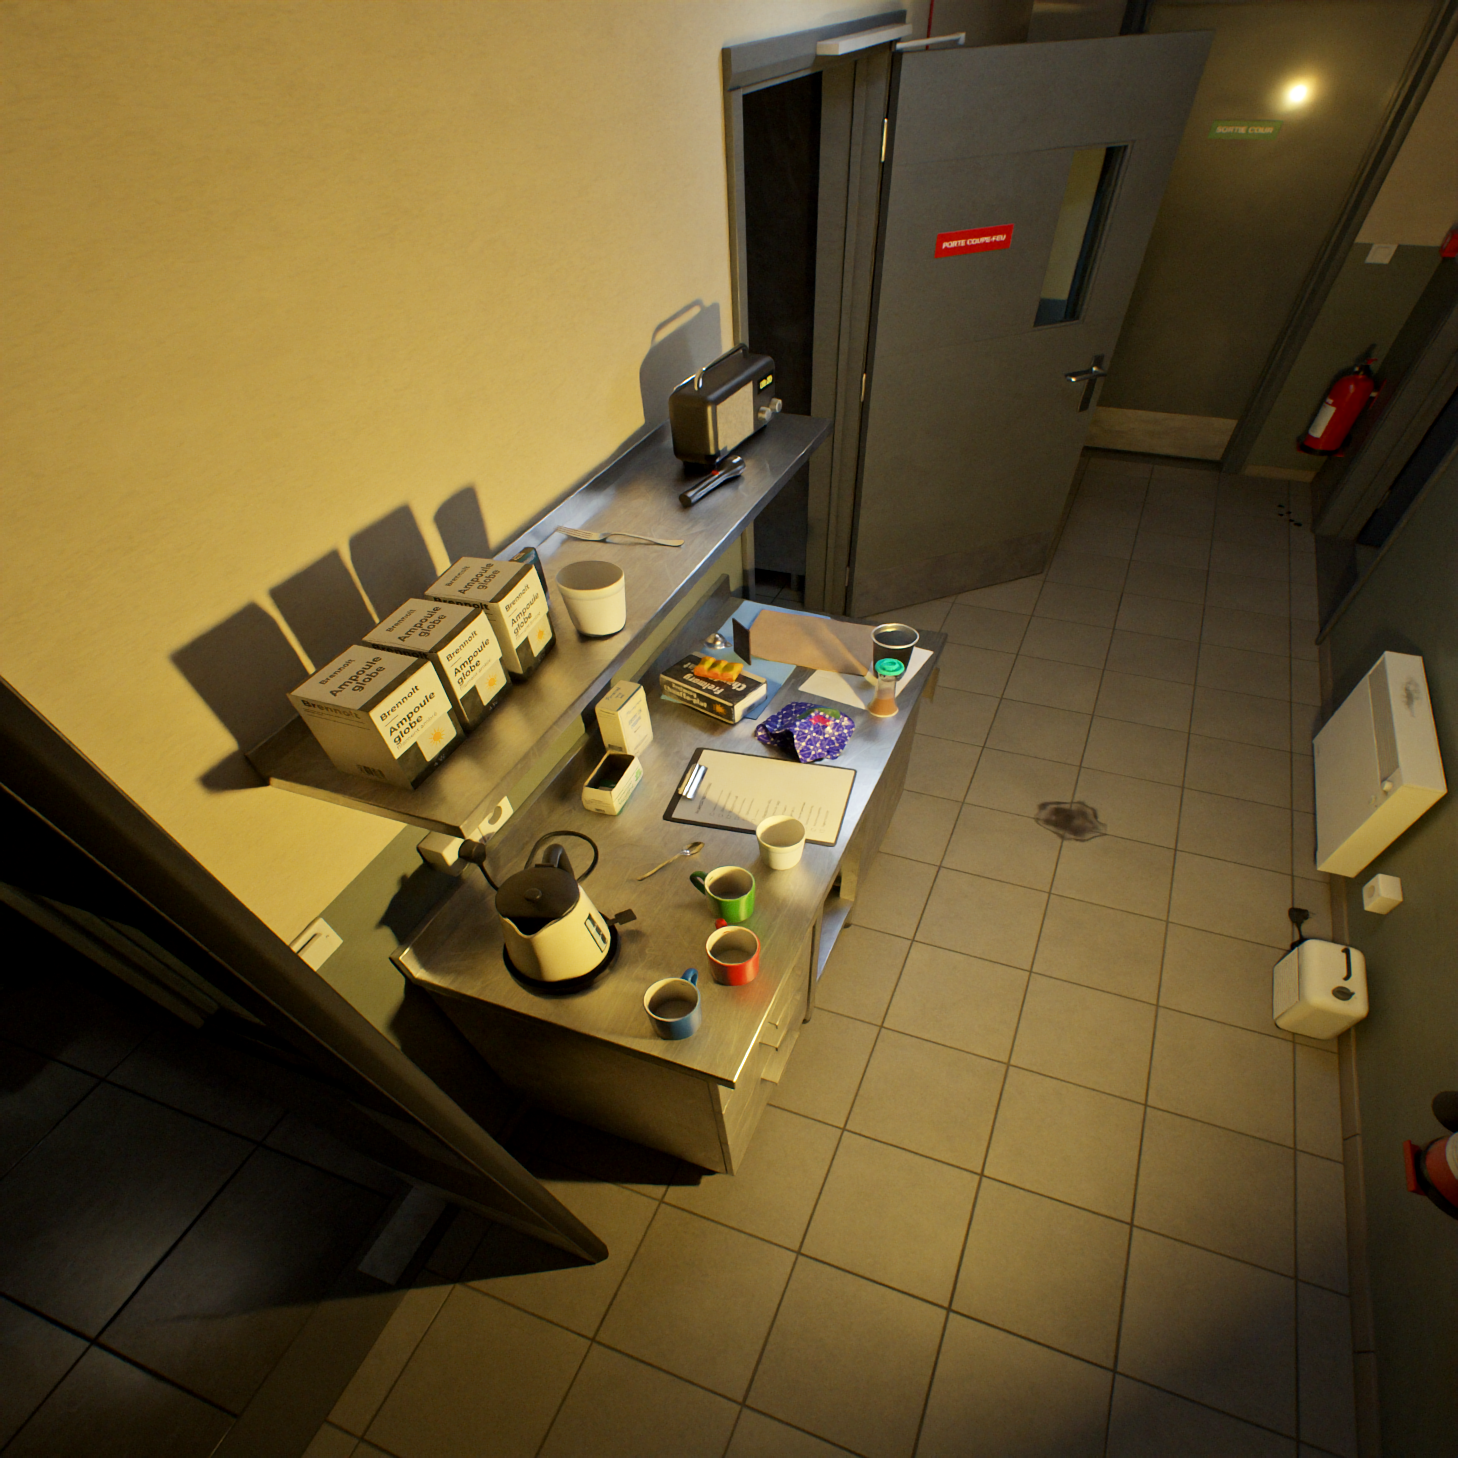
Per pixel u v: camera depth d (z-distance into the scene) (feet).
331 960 4.047
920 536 10.863
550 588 4.199
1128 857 8.528
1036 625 11.451
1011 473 10.610
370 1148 4.707
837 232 7.988
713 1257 6.019
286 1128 6.771
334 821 3.766
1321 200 11.632
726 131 4.942
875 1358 5.562
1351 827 7.327
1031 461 10.580
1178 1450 5.183
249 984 2.024
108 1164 6.604
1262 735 9.765
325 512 3.195
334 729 3.023
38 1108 6.946
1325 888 8.186
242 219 2.573
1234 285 12.710
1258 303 12.785
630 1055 4.408
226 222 2.532
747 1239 6.097
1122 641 11.139
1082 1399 5.377
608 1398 5.447
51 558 2.383
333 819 3.756
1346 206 11.378
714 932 4.463
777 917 4.867
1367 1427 5.136
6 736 1.321
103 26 2.112
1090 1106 6.723
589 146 3.911
